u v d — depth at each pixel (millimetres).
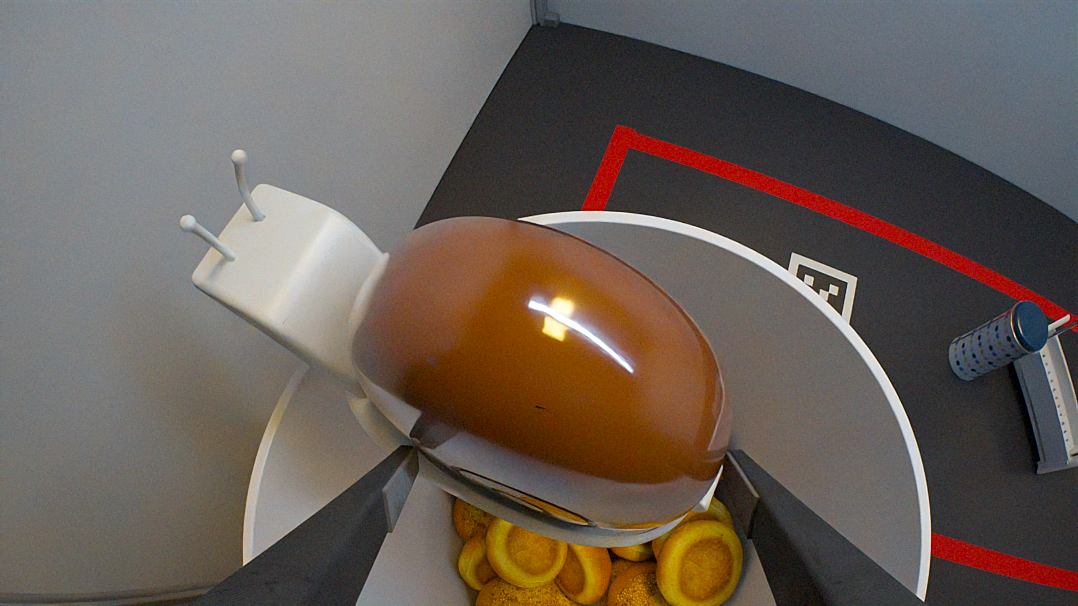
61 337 242
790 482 317
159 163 281
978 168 622
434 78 570
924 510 180
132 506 327
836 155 646
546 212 649
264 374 460
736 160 654
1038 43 401
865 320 564
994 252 575
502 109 713
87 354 265
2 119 165
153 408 334
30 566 225
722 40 678
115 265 272
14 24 149
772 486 111
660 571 366
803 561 82
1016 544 439
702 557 366
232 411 428
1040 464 456
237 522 473
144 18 227
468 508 489
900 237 596
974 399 513
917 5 474
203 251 344
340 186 482
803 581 80
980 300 555
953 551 454
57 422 248
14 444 214
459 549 509
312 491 254
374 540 107
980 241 583
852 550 81
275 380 480
